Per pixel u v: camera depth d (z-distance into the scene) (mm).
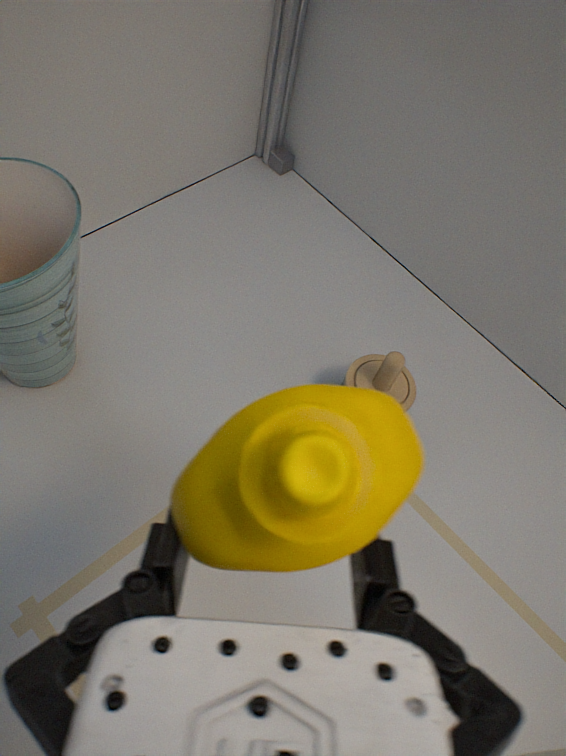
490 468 719
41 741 171
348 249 867
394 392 654
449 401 760
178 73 722
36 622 569
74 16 584
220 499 185
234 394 722
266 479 162
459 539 669
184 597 598
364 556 219
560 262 672
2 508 617
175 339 749
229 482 182
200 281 801
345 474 146
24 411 674
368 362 669
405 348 792
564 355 736
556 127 595
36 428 666
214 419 701
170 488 653
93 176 747
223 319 775
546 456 739
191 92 758
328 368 759
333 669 166
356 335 792
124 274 789
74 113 663
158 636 172
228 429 190
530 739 577
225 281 807
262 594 610
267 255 840
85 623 195
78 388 697
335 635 175
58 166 700
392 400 208
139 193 826
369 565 216
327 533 162
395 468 190
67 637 191
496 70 610
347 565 637
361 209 868
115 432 676
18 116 620
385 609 201
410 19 651
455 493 697
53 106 639
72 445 662
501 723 178
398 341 796
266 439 167
